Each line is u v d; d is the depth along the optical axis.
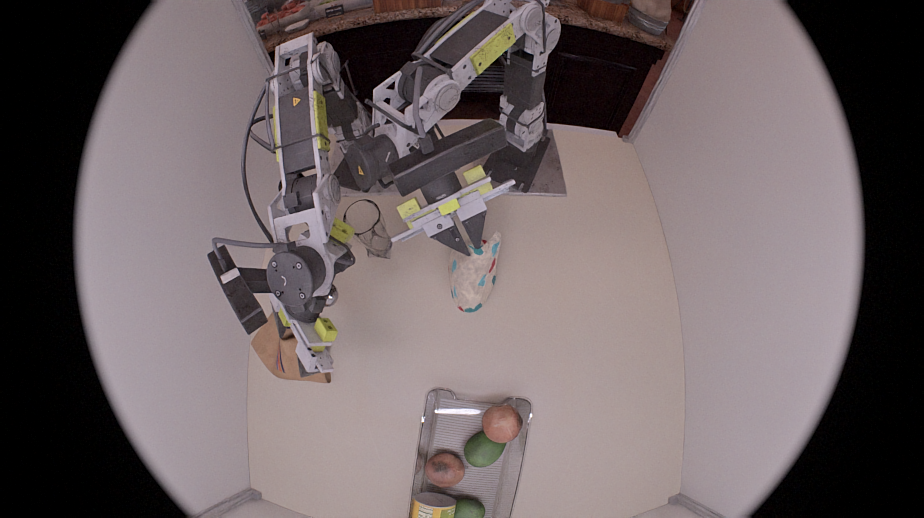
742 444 0.253
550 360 0.532
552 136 0.772
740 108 0.323
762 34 0.218
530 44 0.377
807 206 0.209
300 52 0.299
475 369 0.527
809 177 0.201
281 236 0.296
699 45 0.383
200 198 0.382
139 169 0.224
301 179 0.328
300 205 0.323
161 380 0.238
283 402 0.470
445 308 0.581
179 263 0.325
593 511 0.364
